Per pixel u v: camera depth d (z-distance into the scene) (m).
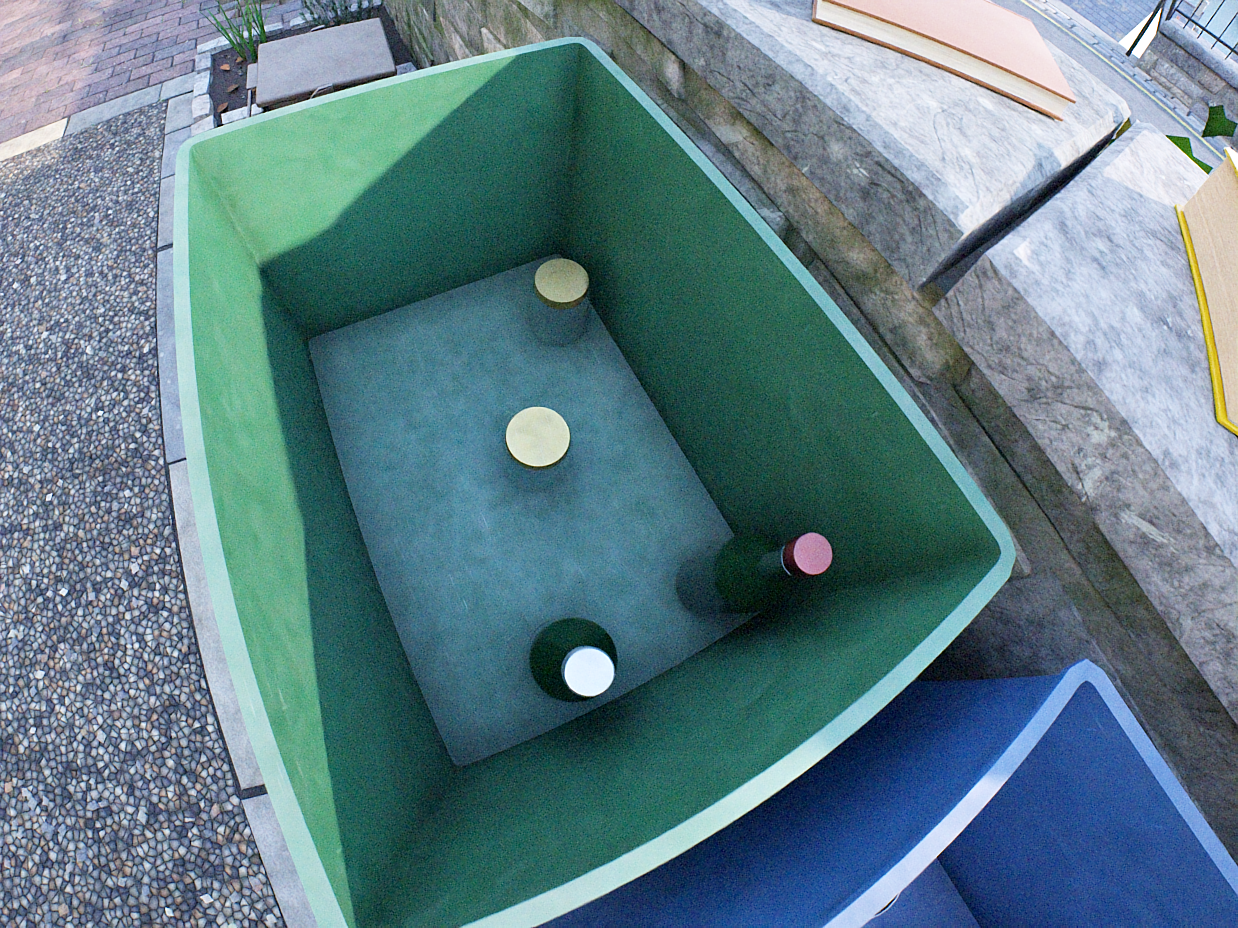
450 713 0.400
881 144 0.317
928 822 0.145
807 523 0.400
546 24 0.778
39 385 1.059
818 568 0.297
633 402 0.633
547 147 0.618
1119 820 0.135
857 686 0.196
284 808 0.144
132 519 0.897
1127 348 0.210
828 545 0.307
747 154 0.468
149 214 1.456
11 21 2.421
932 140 0.315
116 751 0.585
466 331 0.688
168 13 2.317
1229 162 0.238
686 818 0.153
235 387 0.341
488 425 0.607
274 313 0.539
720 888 0.174
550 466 0.489
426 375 0.644
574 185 0.656
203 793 0.573
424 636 0.449
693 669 0.392
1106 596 0.210
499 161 0.600
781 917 0.133
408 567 0.495
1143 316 0.223
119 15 2.349
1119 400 0.196
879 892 0.119
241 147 0.440
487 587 0.487
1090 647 0.216
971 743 0.181
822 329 0.337
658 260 0.521
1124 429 0.191
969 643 0.328
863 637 0.251
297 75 1.263
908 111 0.334
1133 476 0.186
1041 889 0.172
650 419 0.619
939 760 0.186
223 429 0.291
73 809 0.491
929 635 0.198
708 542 0.523
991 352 0.270
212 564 0.214
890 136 0.316
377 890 0.146
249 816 0.561
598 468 0.578
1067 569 0.243
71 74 1.977
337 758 0.201
